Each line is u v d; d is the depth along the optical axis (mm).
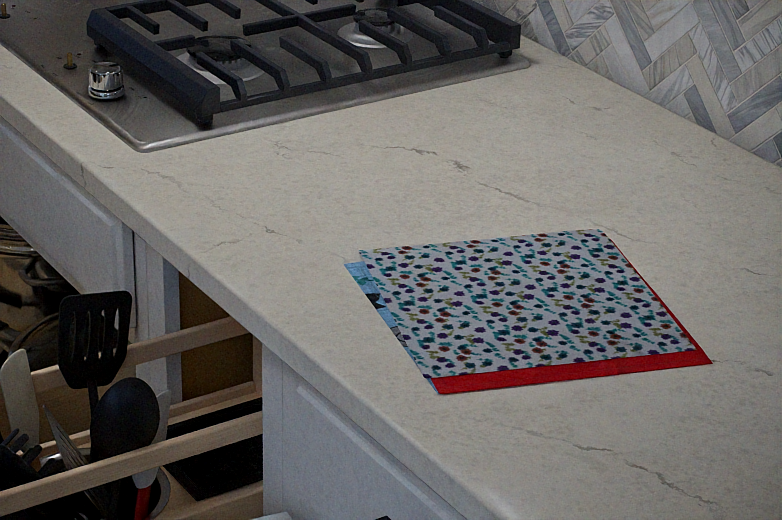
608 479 1449
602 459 1474
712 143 2048
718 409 1547
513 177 1952
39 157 2131
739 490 1440
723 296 1726
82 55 2213
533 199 1905
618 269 1763
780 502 1426
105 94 2084
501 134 2054
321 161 1975
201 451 1805
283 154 1989
